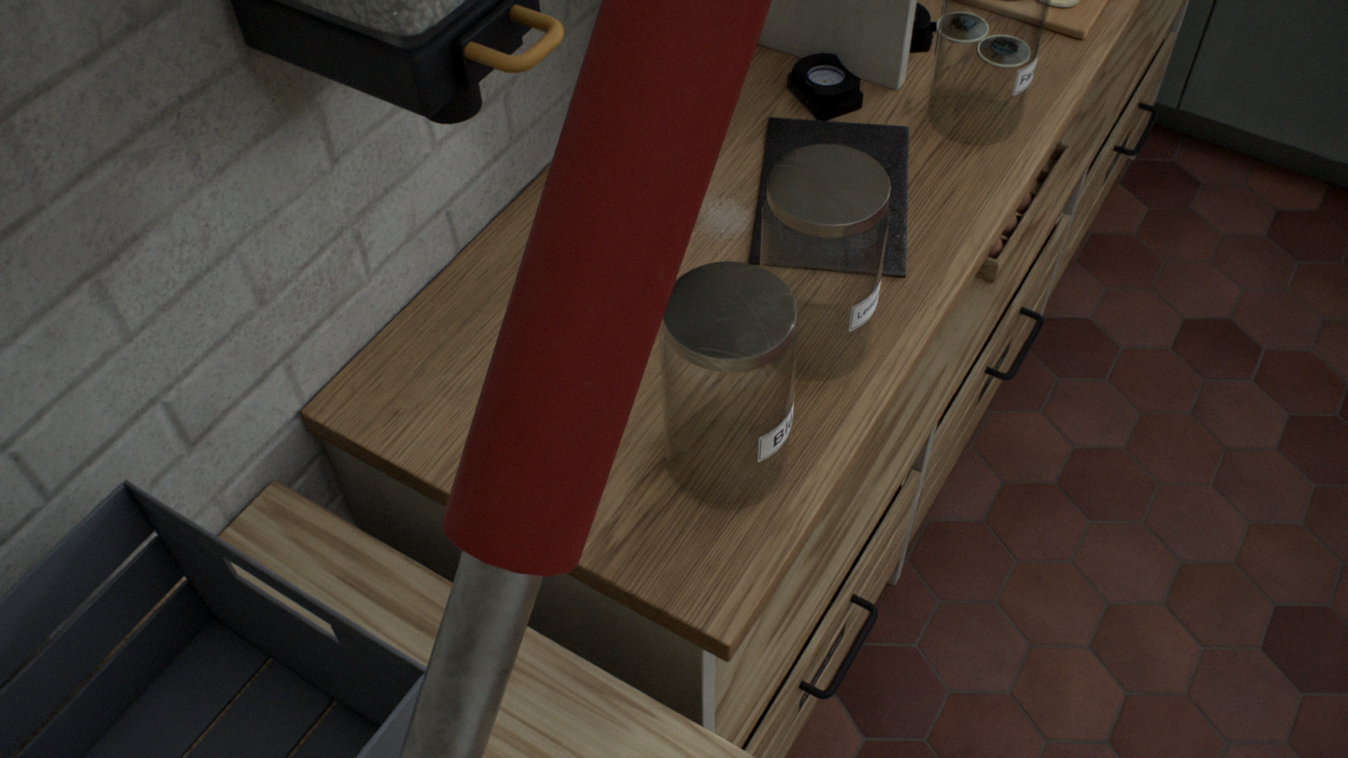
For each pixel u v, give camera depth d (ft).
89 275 2.673
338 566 3.344
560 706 3.060
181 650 3.167
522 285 0.677
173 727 3.037
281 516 3.456
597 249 0.650
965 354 5.299
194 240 2.909
